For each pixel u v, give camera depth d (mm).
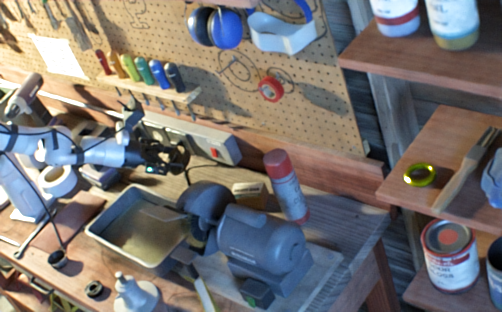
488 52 1075
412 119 1703
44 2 2103
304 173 1969
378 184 1794
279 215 1946
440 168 1367
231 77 1867
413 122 1710
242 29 1678
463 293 1523
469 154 1349
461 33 1073
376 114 1815
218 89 1943
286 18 1581
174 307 1817
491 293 1458
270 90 1750
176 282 1879
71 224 2170
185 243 1927
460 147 1391
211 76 1921
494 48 1078
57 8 2187
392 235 2132
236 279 1797
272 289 1710
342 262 1761
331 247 1807
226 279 1807
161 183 2198
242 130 2016
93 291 1921
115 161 1904
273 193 2017
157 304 1841
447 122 1455
